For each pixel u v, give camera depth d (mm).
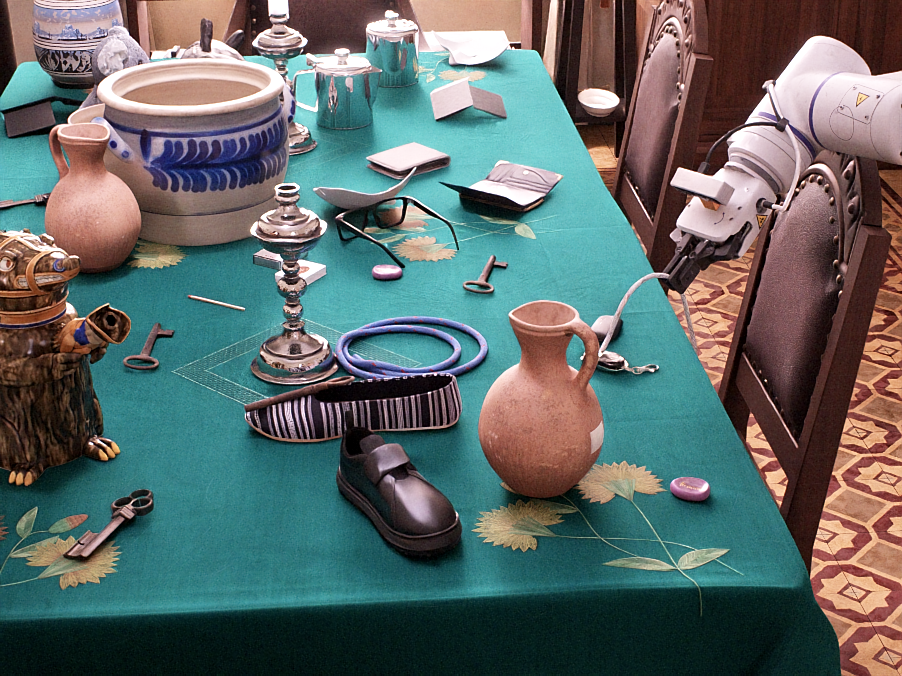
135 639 1518
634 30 4719
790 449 2219
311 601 1540
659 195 2922
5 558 1621
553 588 1558
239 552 1630
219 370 2012
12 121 2893
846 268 2078
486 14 5213
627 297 2003
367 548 1636
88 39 3085
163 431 1866
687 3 2864
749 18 4742
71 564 1610
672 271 2029
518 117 2976
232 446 1833
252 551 1632
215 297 2220
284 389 1964
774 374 2271
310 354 1983
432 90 3138
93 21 3081
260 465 1793
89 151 2227
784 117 2014
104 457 1800
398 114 2995
